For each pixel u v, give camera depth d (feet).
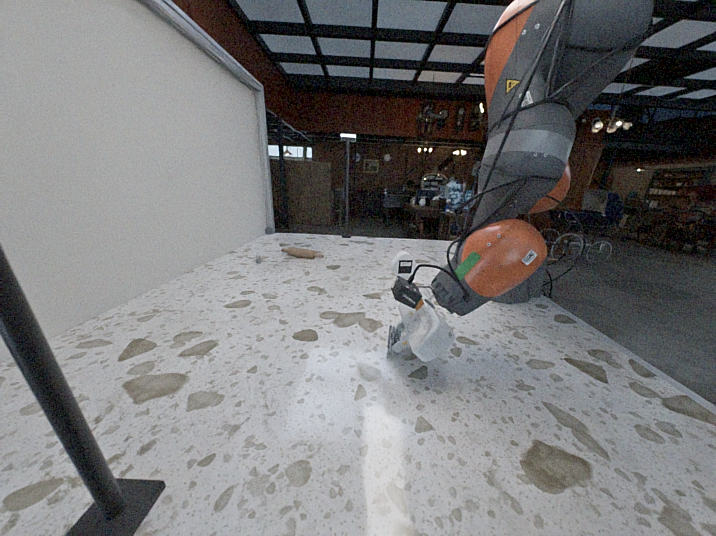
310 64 16.740
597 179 28.067
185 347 1.748
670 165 26.837
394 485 1.002
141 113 2.388
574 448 1.181
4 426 1.150
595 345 2.004
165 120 2.671
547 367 1.724
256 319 2.141
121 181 2.228
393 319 2.248
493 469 1.077
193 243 3.201
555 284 11.018
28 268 1.634
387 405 1.367
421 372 1.622
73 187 1.864
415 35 12.536
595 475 1.070
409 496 0.969
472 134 22.234
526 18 1.302
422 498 0.964
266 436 1.169
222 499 0.931
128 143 2.274
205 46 3.106
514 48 1.346
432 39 12.596
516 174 1.365
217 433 1.172
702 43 11.773
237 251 4.092
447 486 1.007
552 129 1.273
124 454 1.063
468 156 28.937
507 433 1.240
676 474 1.087
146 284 2.537
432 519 0.904
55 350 1.653
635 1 1.131
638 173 29.992
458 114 21.286
